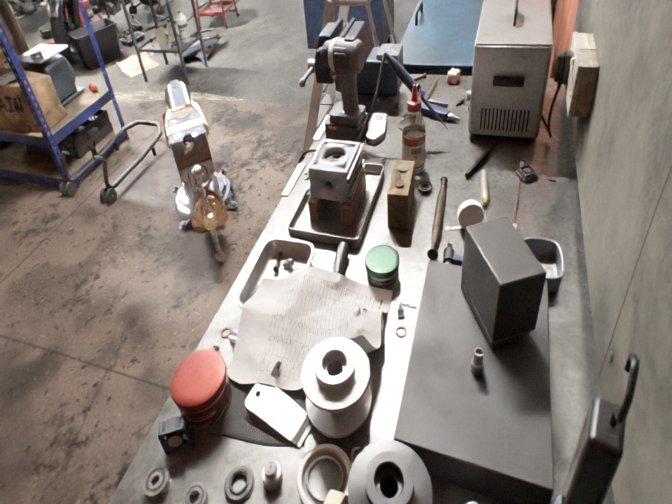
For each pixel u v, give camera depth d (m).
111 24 4.539
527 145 1.118
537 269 0.625
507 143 1.135
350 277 0.891
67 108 3.183
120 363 2.052
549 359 0.661
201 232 2.382
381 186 1.080
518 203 0.972
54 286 2.457
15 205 3.046
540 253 0.863
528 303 0.643
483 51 1.052
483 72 1.075
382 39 3.680
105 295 2.362
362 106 1.227
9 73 2.998
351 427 0.660
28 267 2.592
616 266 0.625
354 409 0.677
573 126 1.073
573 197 0.970
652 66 0.580
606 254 0.680
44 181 3.157
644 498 0.471
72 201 3.000
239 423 0.709
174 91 2.899
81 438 1.824
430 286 0.779
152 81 4.206
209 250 2.503
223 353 0.804
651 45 0.596
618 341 0.585
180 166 2.163
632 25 0.690
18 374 2.083
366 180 1.099
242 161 3.090
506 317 0.648
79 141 3.213
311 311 0.827
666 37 0.551
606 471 0.389
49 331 2.238
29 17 6.089
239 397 0.739
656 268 0.490
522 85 1.046
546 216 0.941
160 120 3.650
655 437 0.455
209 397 0.683
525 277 0.619
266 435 0.690
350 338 0.699
